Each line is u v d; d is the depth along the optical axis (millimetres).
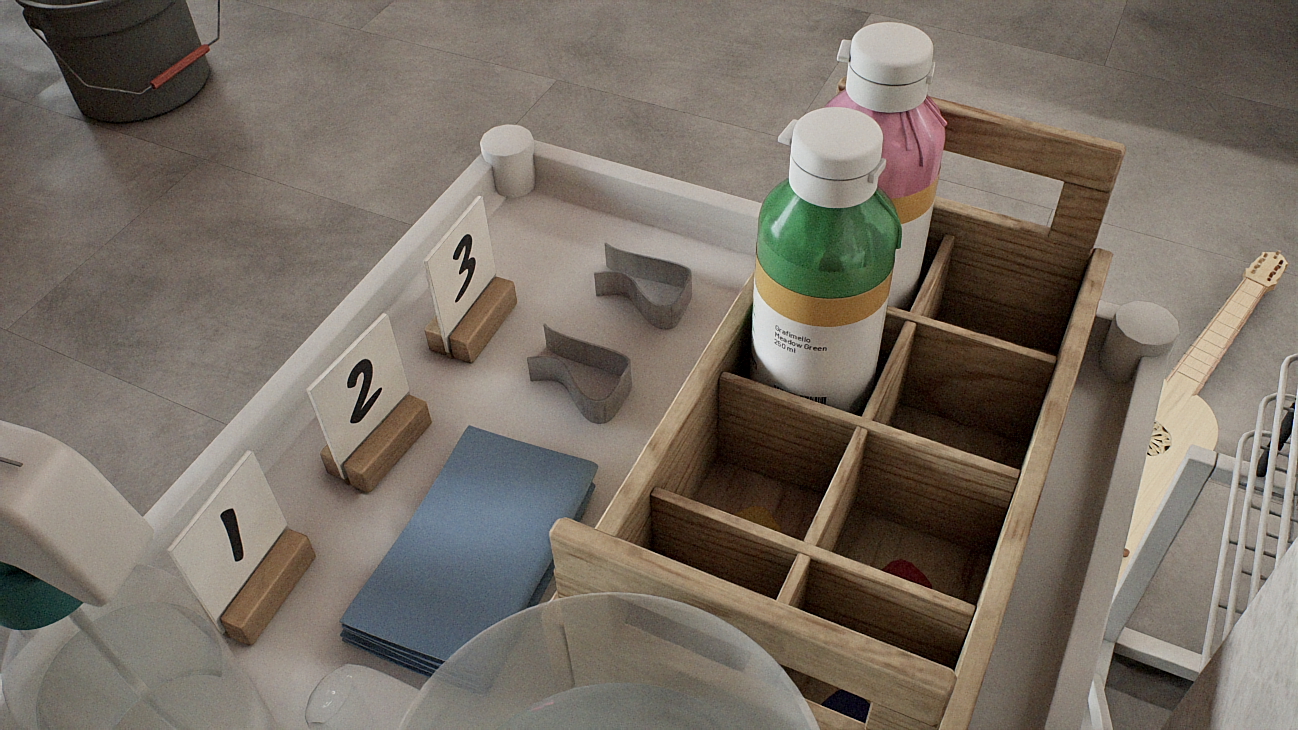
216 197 1907
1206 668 404
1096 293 475
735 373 483
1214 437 1420
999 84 2069
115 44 1944
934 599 387
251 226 1852
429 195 1892
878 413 453
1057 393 438
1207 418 1442
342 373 470
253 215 1871
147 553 461
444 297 530
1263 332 1626
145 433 1555
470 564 451
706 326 565
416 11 2303
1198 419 1441
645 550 330
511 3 2312
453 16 2284
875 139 387
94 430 1561
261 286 1752
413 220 1849
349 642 448
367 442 500
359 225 1845
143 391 1609
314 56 2199
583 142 1980
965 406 500
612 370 544
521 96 2082
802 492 486
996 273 520
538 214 628
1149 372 507
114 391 1610
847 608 414
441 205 601
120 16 1905
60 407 1592
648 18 2256
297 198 1898
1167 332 513
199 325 1697
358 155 1974
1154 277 1711
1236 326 1552
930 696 300
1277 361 1587
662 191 606
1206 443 1414
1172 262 1732
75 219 1880
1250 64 2099
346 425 486
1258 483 1001
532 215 628
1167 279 1707
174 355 1656
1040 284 513
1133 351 515
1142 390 500
